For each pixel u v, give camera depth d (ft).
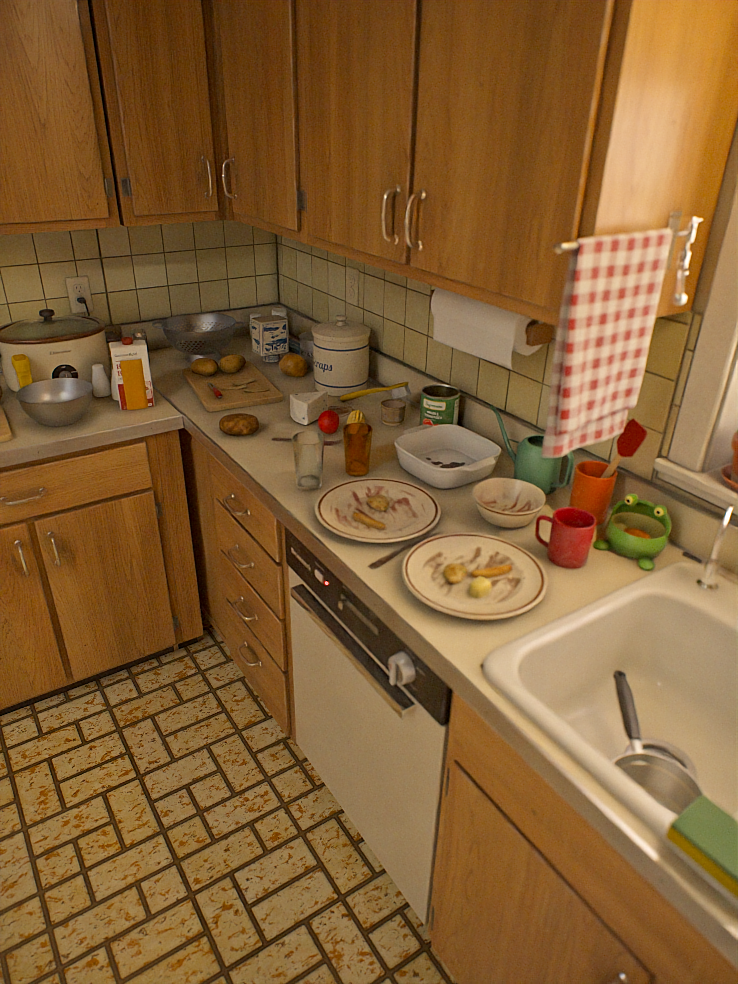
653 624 4.285
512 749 3.476
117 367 6.332
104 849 5.915
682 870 2.700
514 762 3.487
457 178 4.146
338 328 6.764
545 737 3.256
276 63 5.503
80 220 6.310
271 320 7.555
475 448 5.739
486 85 3.780
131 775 6.565
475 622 3.969
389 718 4.645
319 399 6.376
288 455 5.787
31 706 7.281
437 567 4.384
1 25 5.398
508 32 3.571
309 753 6.208
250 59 5.827
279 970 5.120
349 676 5.025
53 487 6.154
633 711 3.869
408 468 5.490
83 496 6.343
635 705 4.272
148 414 6.476
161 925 5.382
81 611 6.825
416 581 4.180
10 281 7.064
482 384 5.974
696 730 4.106
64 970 5.091
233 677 7.704
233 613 6.972
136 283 7.750
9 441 5.914
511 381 5.671
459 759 3.939
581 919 3.350
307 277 8.038
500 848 3.811
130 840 5.991
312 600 5.123
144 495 6.677
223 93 6.471
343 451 5.874
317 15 4.893
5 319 7.182
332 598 4.877
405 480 5.445
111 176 6.299
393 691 4.348
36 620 6.600
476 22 3.728
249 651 6.843
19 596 6.405
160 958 5.175
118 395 6.458
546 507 5.122
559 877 3.431
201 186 6.715
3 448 5.795
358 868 5.813
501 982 4.198
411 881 5.030
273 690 6.514
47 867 5.767
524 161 3.696
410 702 4.271
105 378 6.771
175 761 6.714
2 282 7.041
